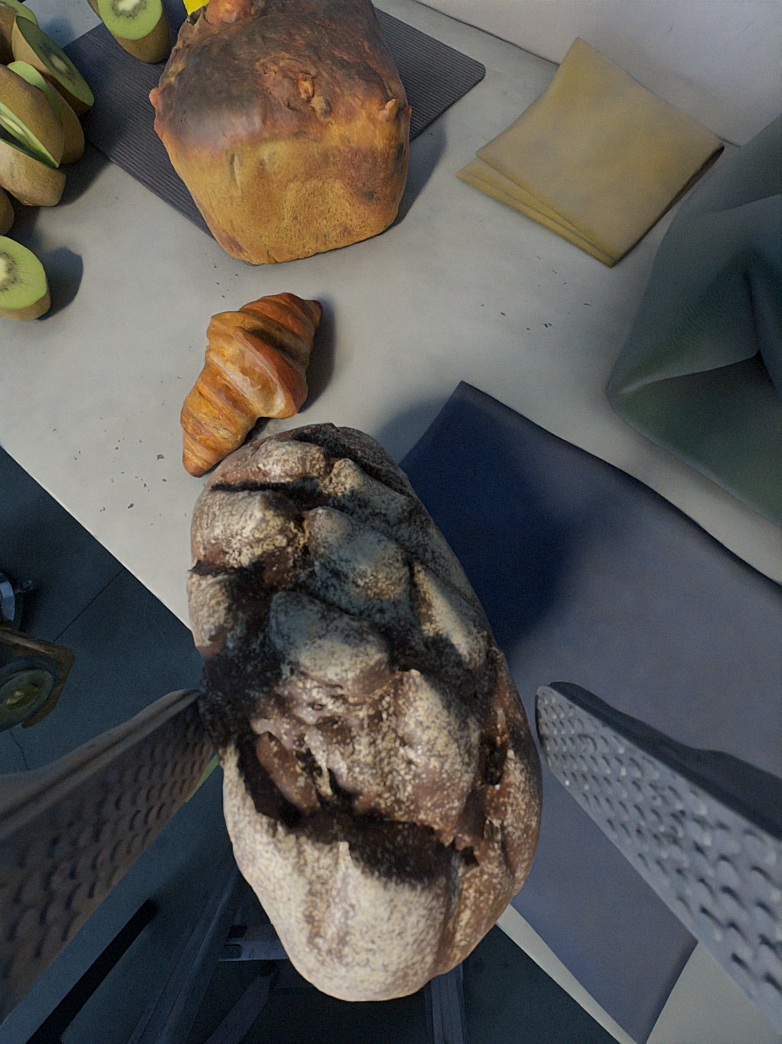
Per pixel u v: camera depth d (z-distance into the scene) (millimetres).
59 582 1134
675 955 168
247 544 93
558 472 226
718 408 203
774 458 197
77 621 1103
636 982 166
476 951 883
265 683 80
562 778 85
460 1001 418
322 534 91
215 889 557
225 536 93
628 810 64
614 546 214
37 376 257
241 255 260
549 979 866
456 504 223
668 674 197
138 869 945
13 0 310
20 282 245
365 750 75
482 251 271
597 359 246
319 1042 851
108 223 289
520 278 264
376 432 238
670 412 211
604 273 263
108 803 56
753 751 187
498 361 248
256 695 79
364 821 72
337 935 64
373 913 64
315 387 248
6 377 258
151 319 266
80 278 277
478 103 309
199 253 279
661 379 201
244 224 235
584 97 277
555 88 284
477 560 215
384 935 64
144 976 891
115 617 1102
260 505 89
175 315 266
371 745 76
